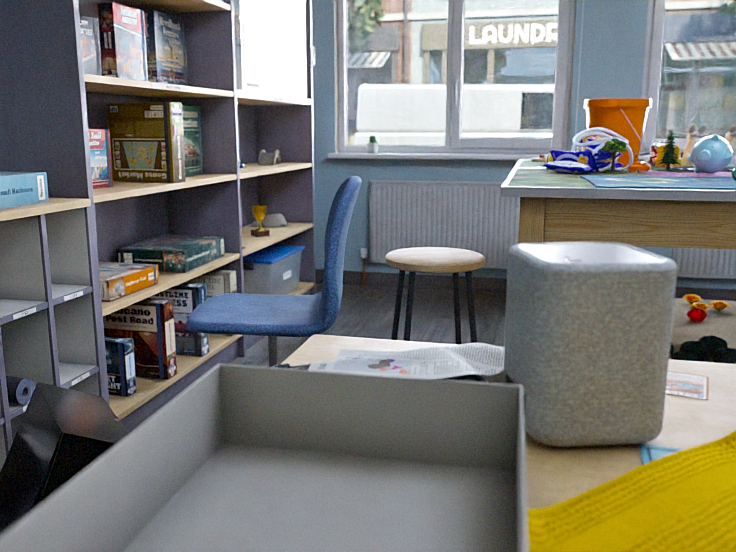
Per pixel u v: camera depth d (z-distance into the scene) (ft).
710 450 2.236
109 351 8.155
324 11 15.002
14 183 6.060
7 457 5.503
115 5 8.194
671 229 6.359
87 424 4.998
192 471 2.088
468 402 2.104
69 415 5.042
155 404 8.622
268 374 2.223
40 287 6.285
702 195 6.055
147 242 9.839
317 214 15.929
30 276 6.287
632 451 2.267
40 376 6.476
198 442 2.121
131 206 9.802
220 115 10.296
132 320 8.730
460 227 15.031
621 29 13.692
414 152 15.307
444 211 15.045
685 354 8.065
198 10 9.947
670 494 1.968
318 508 1.915
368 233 15.727
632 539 1.762
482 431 2.113
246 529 1.815
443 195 14.984
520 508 1.557
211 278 10.483
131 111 8.749
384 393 2.154
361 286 15.912
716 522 1.828
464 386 2.097
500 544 1.748
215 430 2.243
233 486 2.033
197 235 10.765
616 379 2.205
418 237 15.293
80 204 6.654
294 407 2.227
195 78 10.277
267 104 13.362
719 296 14.200
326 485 2.038
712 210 6.246
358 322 12.953
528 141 14.621
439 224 15.126
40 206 6.127
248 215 13.799
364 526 1.828
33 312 6.121
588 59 13.939
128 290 7.948
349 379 2.169
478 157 14.535
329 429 2.217
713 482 2.034
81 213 6.791
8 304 6.203
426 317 13.290
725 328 9.835
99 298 7.238
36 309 6.156
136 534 1.779
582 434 2.234
